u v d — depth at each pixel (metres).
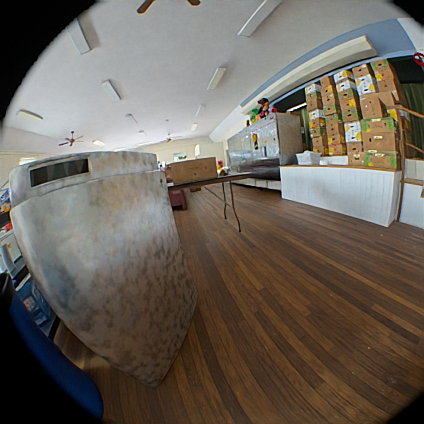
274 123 3.270
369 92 1.688
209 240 1.848
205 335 0.662
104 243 0.322
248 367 0.469
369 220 1.749
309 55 2.197
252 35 1.697
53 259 0.155
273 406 0.251
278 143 3.379
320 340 0.544
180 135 9.482
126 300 0.354
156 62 1.997
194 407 0.238
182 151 11.050
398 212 1.512
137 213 0.478
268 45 2.033
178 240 0.807
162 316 0.501
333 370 0.357
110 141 6.066
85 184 0.265
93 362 0.263
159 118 5.532
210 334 0.670
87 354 0.289
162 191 0.678
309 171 2.653
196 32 1.419
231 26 1.394
